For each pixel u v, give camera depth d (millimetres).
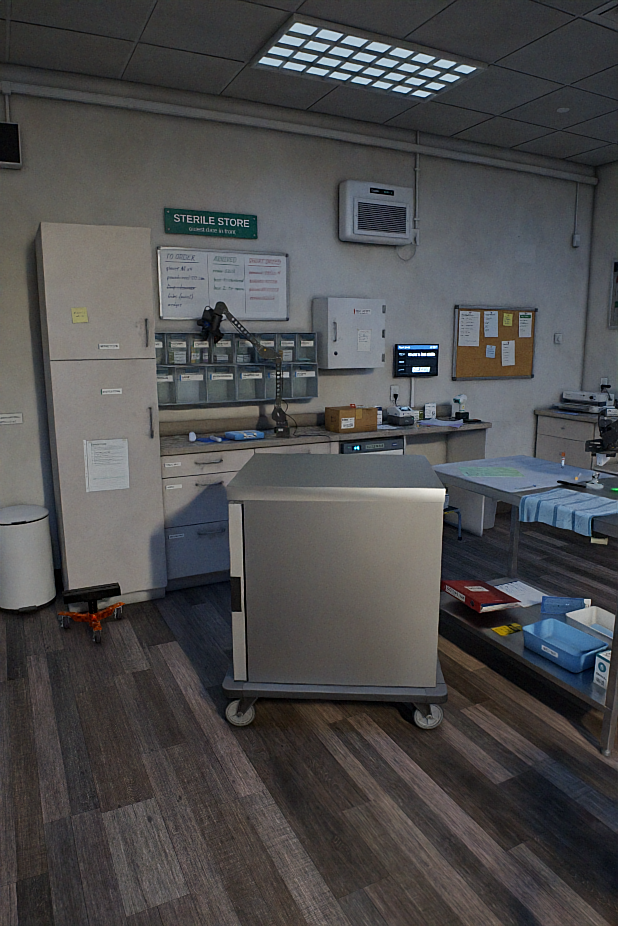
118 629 3305
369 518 2260
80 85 3481
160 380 3801
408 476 2418
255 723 2487
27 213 3479
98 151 3588
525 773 2176
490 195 4909
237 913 1630
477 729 2437
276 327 4284
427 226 4693
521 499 2480
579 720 2481
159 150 3740
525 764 2224
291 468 2576
